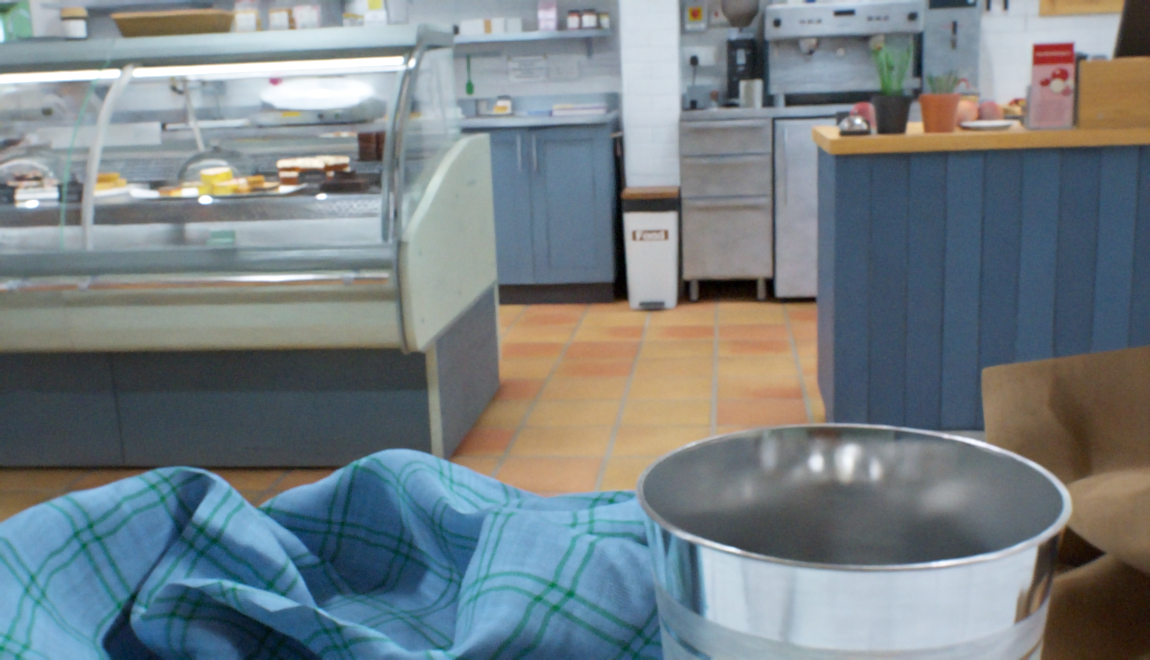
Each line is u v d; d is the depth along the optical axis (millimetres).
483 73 6171
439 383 3358
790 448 252
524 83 6155
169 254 3158
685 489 241
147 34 3621
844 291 3130
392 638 390
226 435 3462
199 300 3166
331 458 3435
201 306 3168
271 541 377
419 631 395
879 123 3061
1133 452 372
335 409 3401
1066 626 325
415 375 3348
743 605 191
